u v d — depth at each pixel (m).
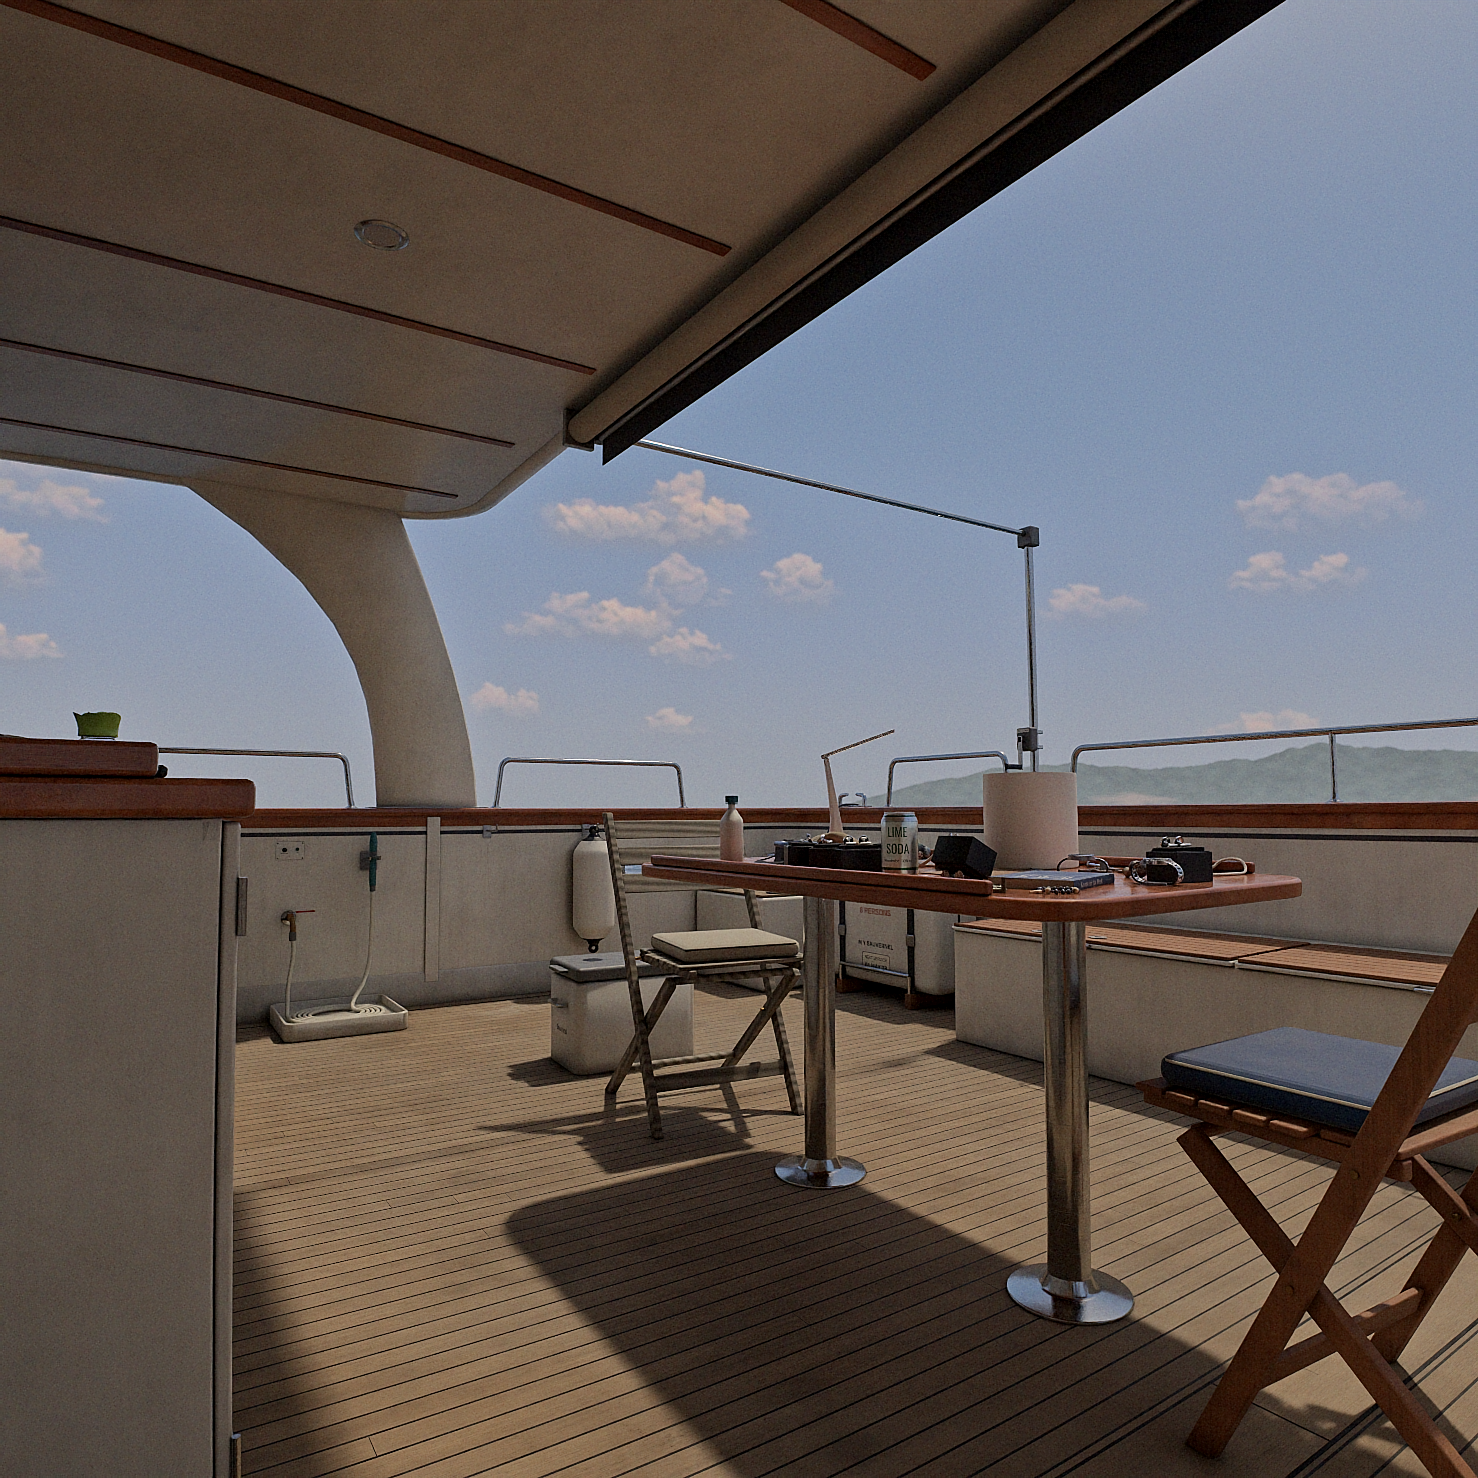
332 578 3.861
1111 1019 3.004
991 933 3.412
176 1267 0.916
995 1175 2.230
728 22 1.463
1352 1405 1.320
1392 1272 1.707
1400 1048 1.371
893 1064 3.227
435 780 4.333
